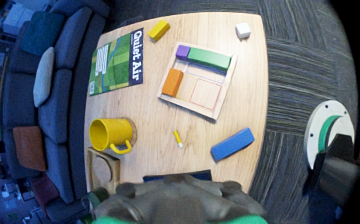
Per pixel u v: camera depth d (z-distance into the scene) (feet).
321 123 1.366
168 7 2.719
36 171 2.863
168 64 1.018
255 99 0.827
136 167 1.218
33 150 2.341
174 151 1.069
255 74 0.820
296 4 1.394
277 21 1.730
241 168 0.861
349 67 0.908
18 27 3.893
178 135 1.031
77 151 2.939
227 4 2.149
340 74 1.112
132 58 1.218
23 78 2.324
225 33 0.892
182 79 1.014
